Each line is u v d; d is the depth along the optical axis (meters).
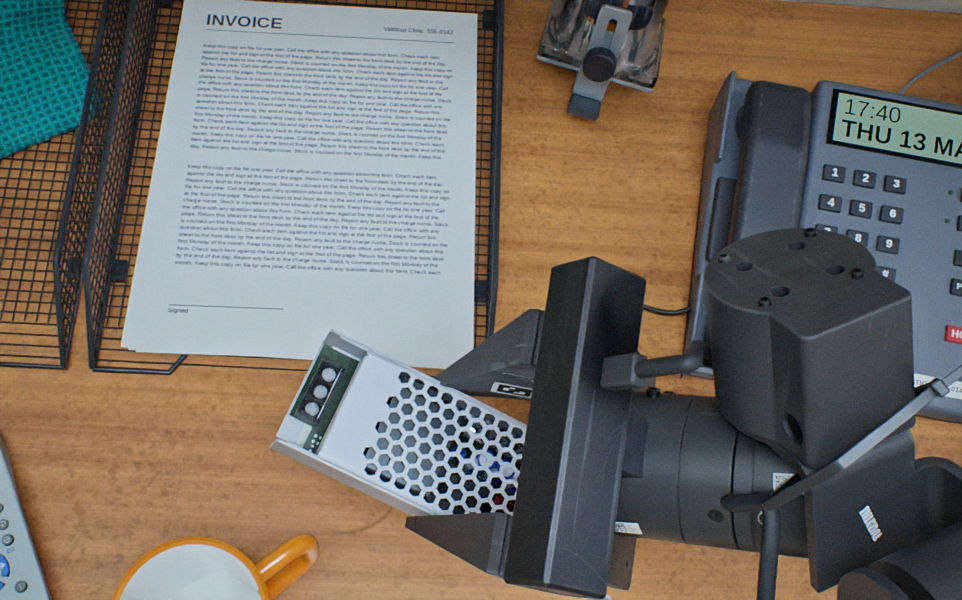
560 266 0.442
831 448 0.392
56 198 0.771
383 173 0.787
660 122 0.833
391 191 0.782
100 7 0.835
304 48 0.823
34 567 0.649
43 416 0.710
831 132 0.765
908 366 0.390
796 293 0.391
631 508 0.457
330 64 0.820
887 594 0.365
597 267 0.427
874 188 0.761
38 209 0.761
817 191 0.759
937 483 0.419
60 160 0.782
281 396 0.727
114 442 0.707
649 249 0.790
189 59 0.812
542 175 0.807
